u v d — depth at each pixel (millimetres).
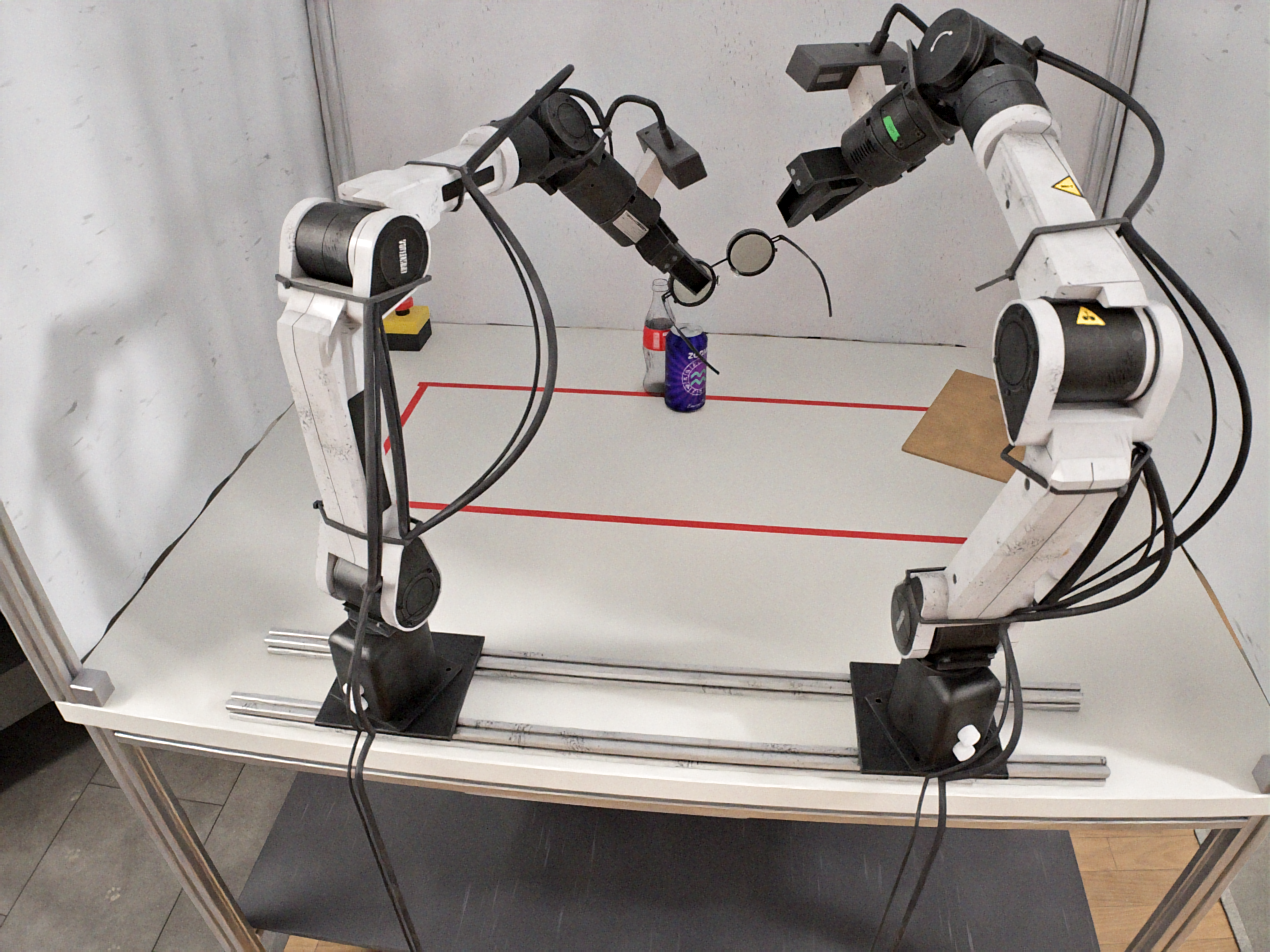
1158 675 833
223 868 1416
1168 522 538
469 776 776
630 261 1442
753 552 1007
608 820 1270
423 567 721
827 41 1222
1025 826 760
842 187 703
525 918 1136
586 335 1488
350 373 614
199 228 1029
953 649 684
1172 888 857
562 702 821
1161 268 497
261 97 1145
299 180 1274
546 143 744
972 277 1396
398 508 656
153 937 1297
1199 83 986
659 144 819
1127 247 1199
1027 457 518
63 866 1391
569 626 907
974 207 1334
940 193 1326
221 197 1074
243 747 796
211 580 960
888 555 1000
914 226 1356
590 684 840
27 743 1615
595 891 1172
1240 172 896
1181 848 1426
